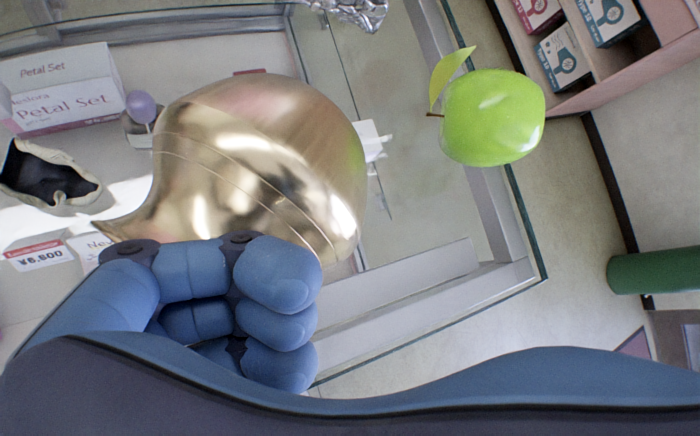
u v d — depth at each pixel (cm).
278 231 14.3
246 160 13.1
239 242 7.8
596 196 176.6
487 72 24.4
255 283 7.1
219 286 7.5
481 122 23.9
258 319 7.9
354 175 15.9
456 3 169.4
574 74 153.4
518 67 171.2
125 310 5.7
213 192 13.6
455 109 25.0
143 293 6.4
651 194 160.8
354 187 15.8
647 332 172.3
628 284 157.1
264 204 13.6
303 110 14.8
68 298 5.4
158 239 12.8
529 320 145.1
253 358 8.4
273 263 7.0
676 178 148.4
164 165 14.6
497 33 175.2
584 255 164.6
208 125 13.3
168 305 8.0
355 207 15.9
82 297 5.4
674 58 119.5
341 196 14.8
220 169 13.3
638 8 120.0
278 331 7.6
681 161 144.7
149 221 13.5
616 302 167.0
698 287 129.1
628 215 173.7
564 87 161.7
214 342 8.9
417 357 124.6
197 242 7.7
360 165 16.7
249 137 13.1
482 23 172.8
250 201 13.6
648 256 150.7
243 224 13.9
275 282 6.9
